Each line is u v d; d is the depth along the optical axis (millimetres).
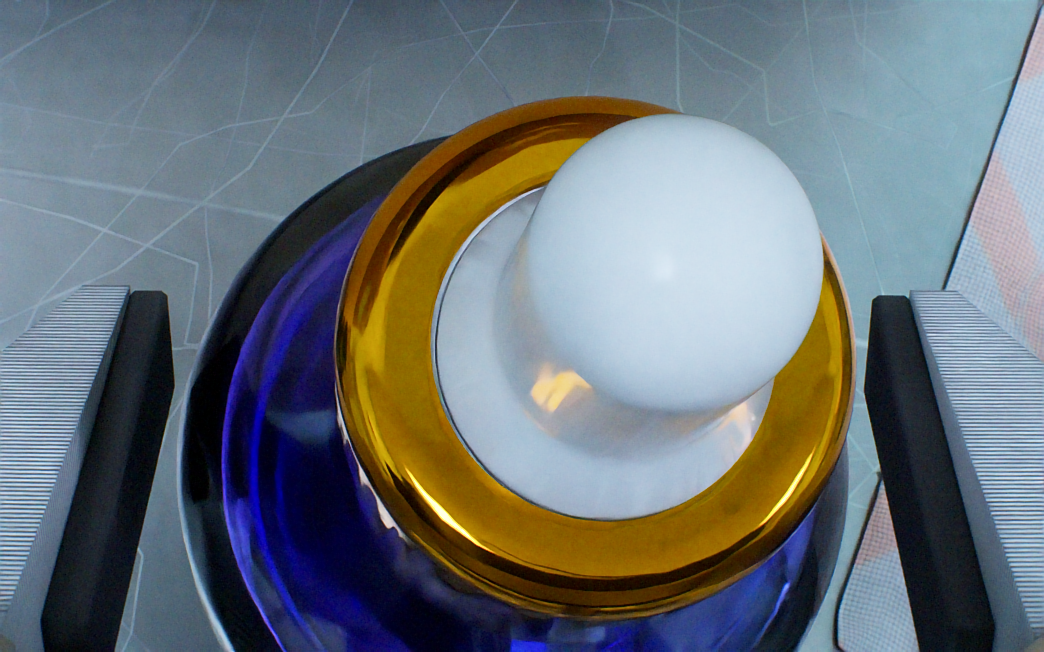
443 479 92
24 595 95
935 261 198
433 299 93
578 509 92
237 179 193
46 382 111
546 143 95
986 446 105
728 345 76
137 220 192
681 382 77
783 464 93
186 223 192
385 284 93
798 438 94
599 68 199
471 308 91
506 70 198
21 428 107
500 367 89
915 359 116
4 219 190
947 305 120
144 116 193
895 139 200
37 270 190
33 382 111
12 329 189
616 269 75
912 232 199
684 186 76
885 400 117
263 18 196
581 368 78
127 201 192
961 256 198
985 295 197
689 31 200
